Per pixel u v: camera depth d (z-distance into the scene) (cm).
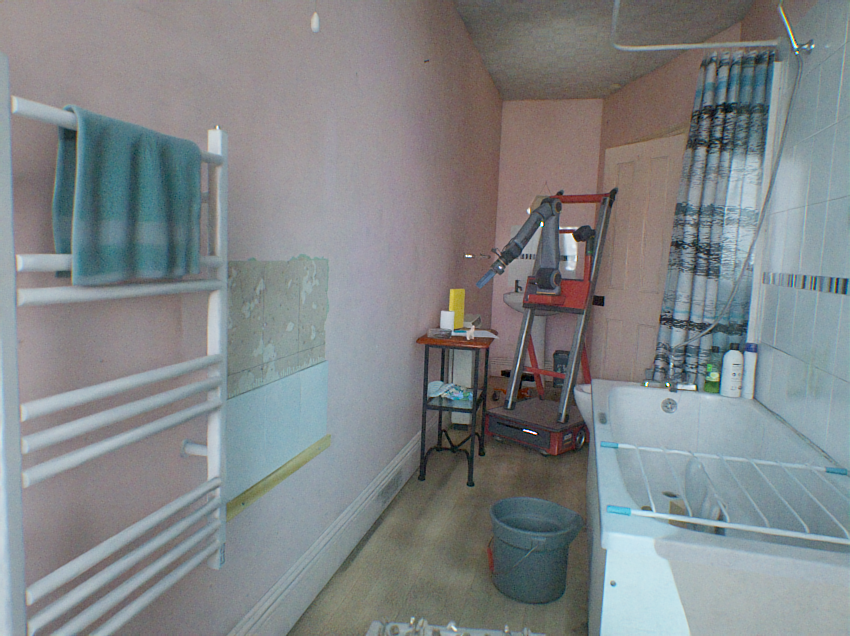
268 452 162.6
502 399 482.8
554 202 349.5
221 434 125.5
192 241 109.7
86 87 97.5
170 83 116.7
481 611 195.0
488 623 188.8
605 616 134.1
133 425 113.1
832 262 195.3
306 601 191.0
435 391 319.0
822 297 201.6
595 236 360.9
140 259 96.7
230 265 140.8
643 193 432.7
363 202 222.2
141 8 108.0
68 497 99.5
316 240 185.3
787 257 238.6
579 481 312.2
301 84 169.0
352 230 213.5
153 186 97.6
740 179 277.1
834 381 187.6
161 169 99.7
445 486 298.1
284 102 160.4
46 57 90.0
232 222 140.5
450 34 336.0
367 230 228.3
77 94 95.9
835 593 121.8
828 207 201.6
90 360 102.1
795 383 220.3
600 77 465.3
